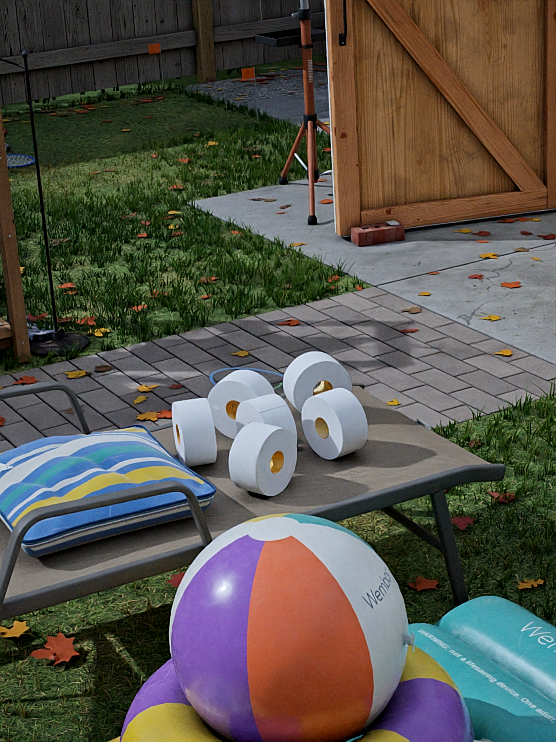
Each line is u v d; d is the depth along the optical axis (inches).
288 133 320.44
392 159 244.37
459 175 248.18
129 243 251.61
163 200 275.81
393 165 244.74
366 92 239.64
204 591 98.70
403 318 209.71
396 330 206.07
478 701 114.24
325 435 137.88
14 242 196.63
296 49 391.83
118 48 366.27
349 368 193.54
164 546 123.78
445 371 190.83
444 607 138.02
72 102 359.74
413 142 244.32
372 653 97.49
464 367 191.63
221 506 130.14
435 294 218.25
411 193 247.09
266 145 311.40
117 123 339.59
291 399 145.25
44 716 125.58
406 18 235.90
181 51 376.32
